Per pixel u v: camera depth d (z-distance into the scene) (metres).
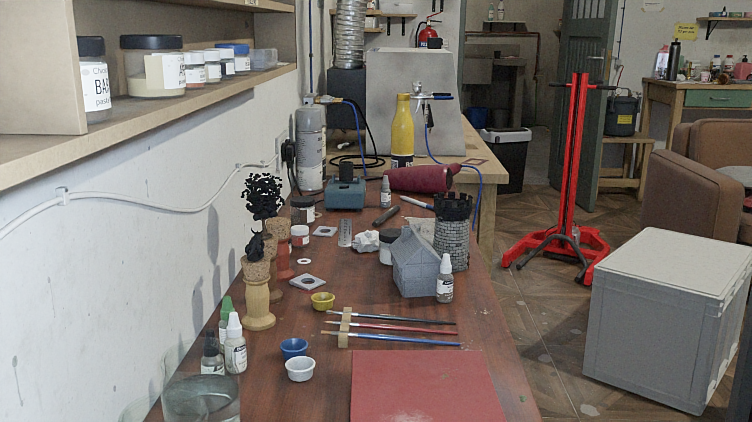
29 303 0.448
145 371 0.663
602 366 2.179
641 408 2.041
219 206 0.933
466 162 1.931
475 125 7.658
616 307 2.099
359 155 1.999
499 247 3.532
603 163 4.905
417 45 4.698
